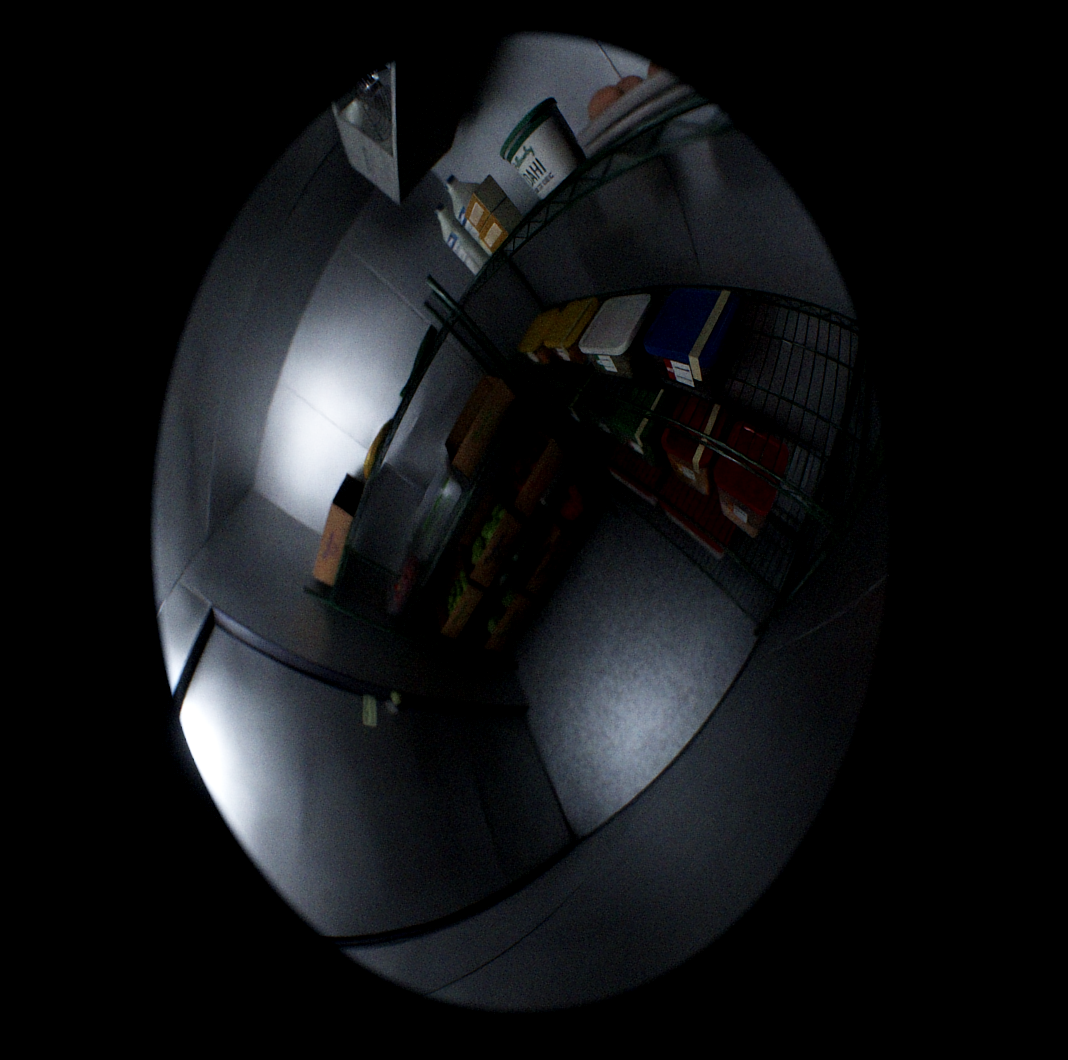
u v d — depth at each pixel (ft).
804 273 0.572
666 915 0.271
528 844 2.709
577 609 5.344
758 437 1.451
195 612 1.004
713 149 0.531
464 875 1.853
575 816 3.440
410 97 0.570
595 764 3.688
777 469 1.265
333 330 2.772
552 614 5.805
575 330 2.174
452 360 3.973
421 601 5.250
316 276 2.170
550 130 0.570
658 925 0.254
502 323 4.070
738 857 0.241
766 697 0.896
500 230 1.381
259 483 2.853
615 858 1.101
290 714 1.757
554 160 0.683
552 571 5.341
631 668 3.982
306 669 2.286
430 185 2.420
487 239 1.553
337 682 2.605
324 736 1.980
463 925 1.107
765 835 0.210
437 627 5.058
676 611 3.731
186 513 0.969
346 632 3.129
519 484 4.425
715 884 0.233
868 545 0.288
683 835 0.646
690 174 0.819
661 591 4.074
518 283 3.849
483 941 0.680
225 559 1.724
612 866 0.991
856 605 0.288
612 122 0.350
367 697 2.907
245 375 1.571
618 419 2.825
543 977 0.256
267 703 1.555
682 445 2.063
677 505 3.361
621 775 3.274
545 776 4.158
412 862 1.634
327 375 3.004
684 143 0.246
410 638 4.070
